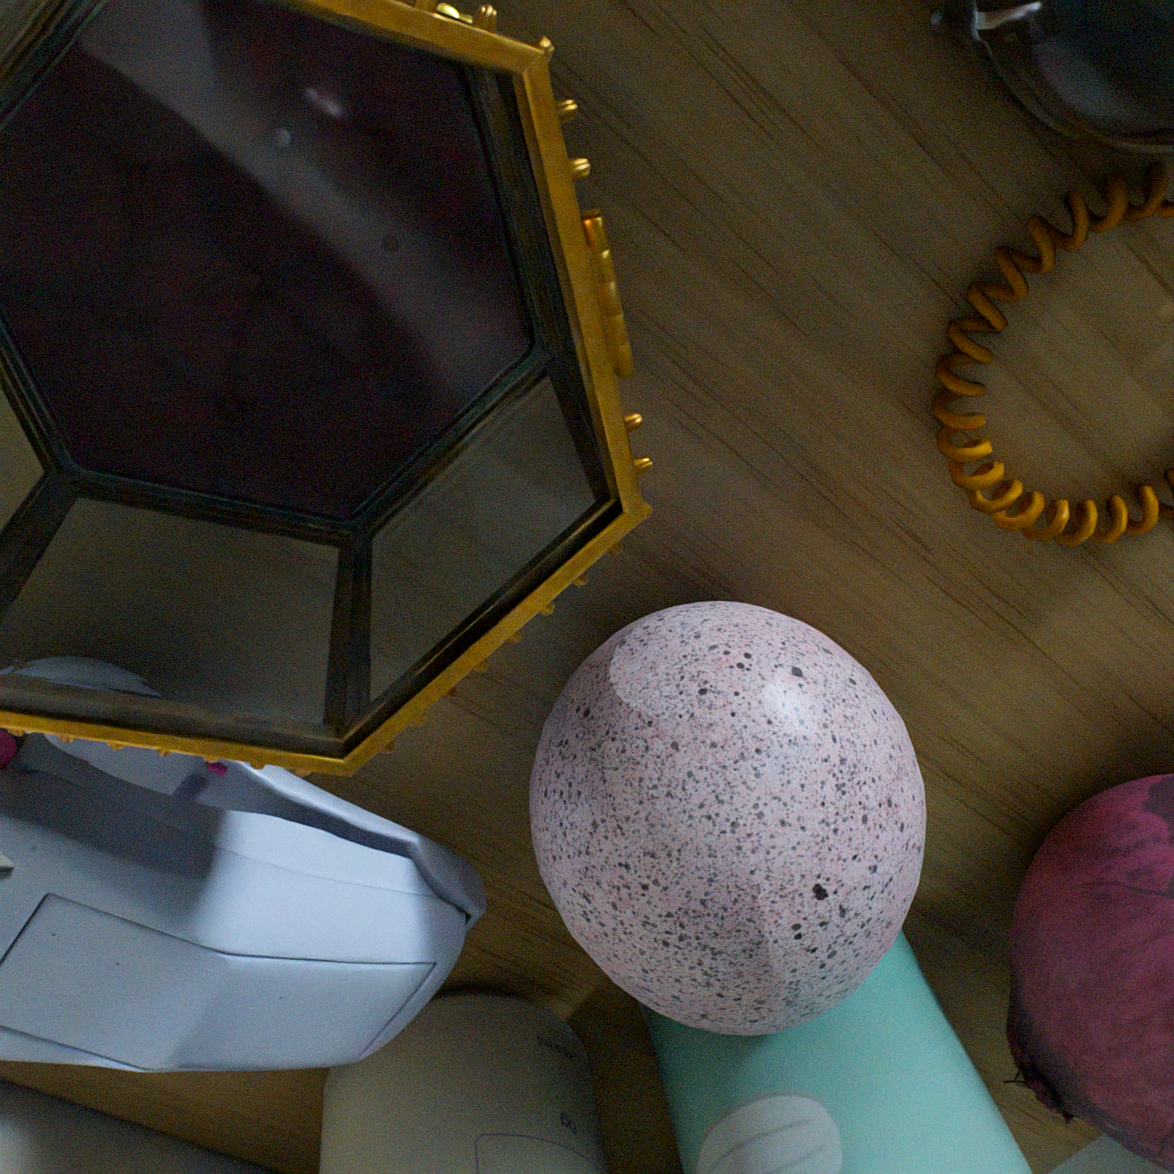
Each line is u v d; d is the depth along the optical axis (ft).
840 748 0.474
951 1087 0.587
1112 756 0.720
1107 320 0.568
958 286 0.547
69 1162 0.712
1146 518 0.602
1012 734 0.698
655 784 0.466
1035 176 0.526
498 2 0.456
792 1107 0.577
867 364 0.560
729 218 0.514
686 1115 0.635
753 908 0.464
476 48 0.270
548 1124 0.655
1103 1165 1.931
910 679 0.663
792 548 0.606
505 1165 0.618
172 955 0.463
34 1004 0.465
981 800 0.722
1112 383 0.586
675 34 0.472
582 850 0.490
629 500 0.336
